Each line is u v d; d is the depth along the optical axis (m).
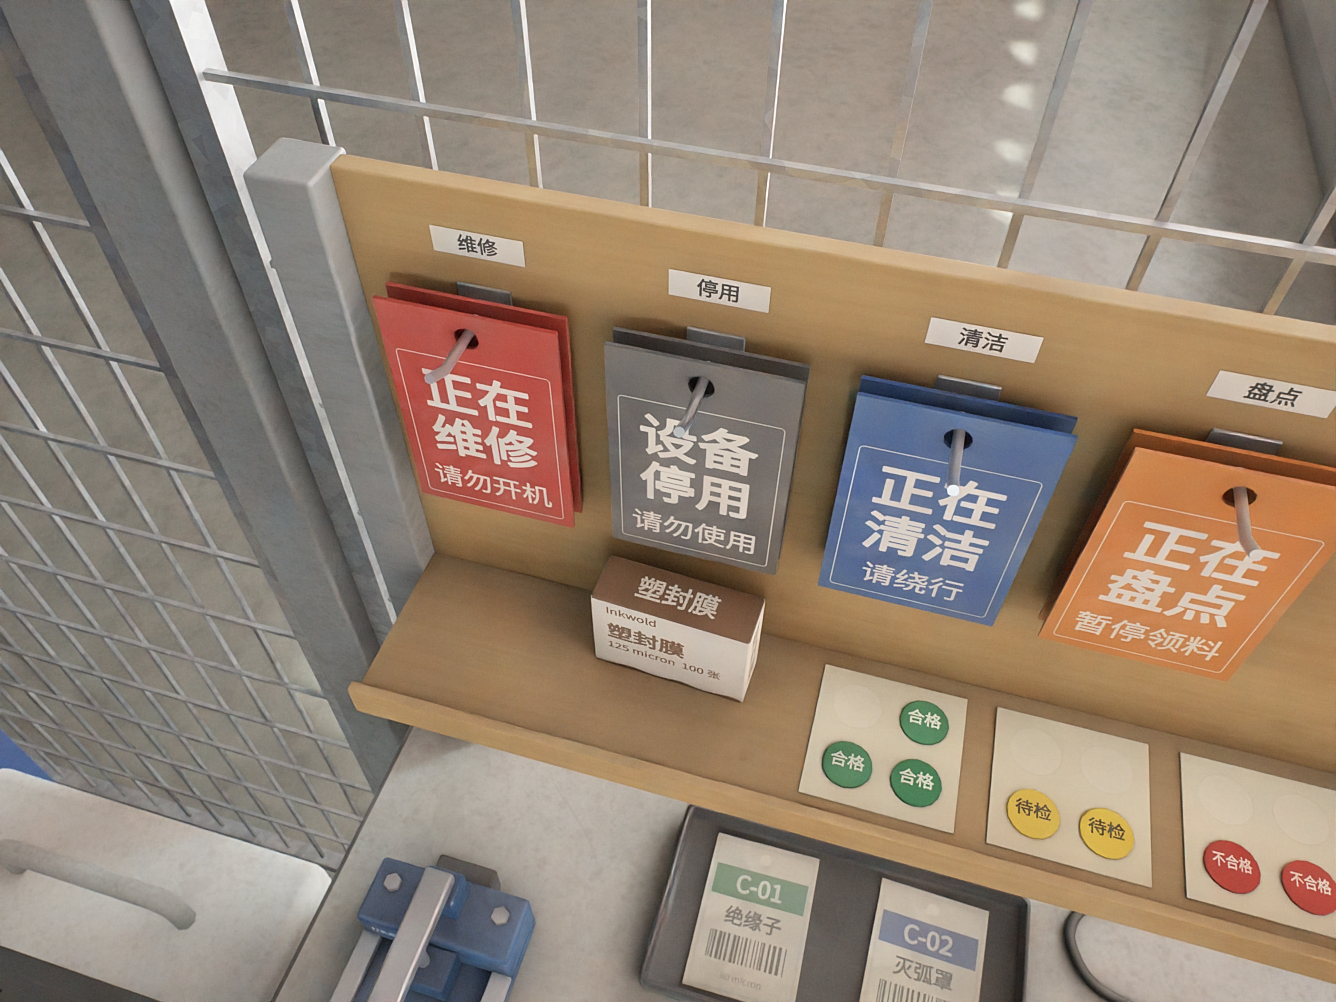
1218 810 0.482
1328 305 2.324
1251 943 0.437
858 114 2.876
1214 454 0.362
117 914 0.826
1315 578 0.407
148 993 0.787
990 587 0.432
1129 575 0.403
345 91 0.428
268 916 0.826
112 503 1.898
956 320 0.364
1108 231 2.509
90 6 0.407
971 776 0.494
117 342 2.199
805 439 0.430
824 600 0.510
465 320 0.404
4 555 0.889
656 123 2.832
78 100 0.445
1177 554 0.388
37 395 2.088
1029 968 0.636
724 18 3.272
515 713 0.514
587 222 0.378
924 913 0.652
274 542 0.688
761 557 0.461
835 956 0.636
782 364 0.388
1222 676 0.432
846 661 0.536
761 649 0.540
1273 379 0.345
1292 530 0.363
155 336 0.580
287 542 0.683
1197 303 0.342
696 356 0.398
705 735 0.507
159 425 2.034
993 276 0.351
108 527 0.784
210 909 0.829
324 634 0.772
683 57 3.093
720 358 0.395
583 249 0.388
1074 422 0.369
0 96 2.896
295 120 2.824
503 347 0.409
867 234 2.491
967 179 2.659
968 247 2.459
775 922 0.648
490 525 0.545
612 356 0.395
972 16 3.299
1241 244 0.364
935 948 0.638
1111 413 0.375
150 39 0.428
